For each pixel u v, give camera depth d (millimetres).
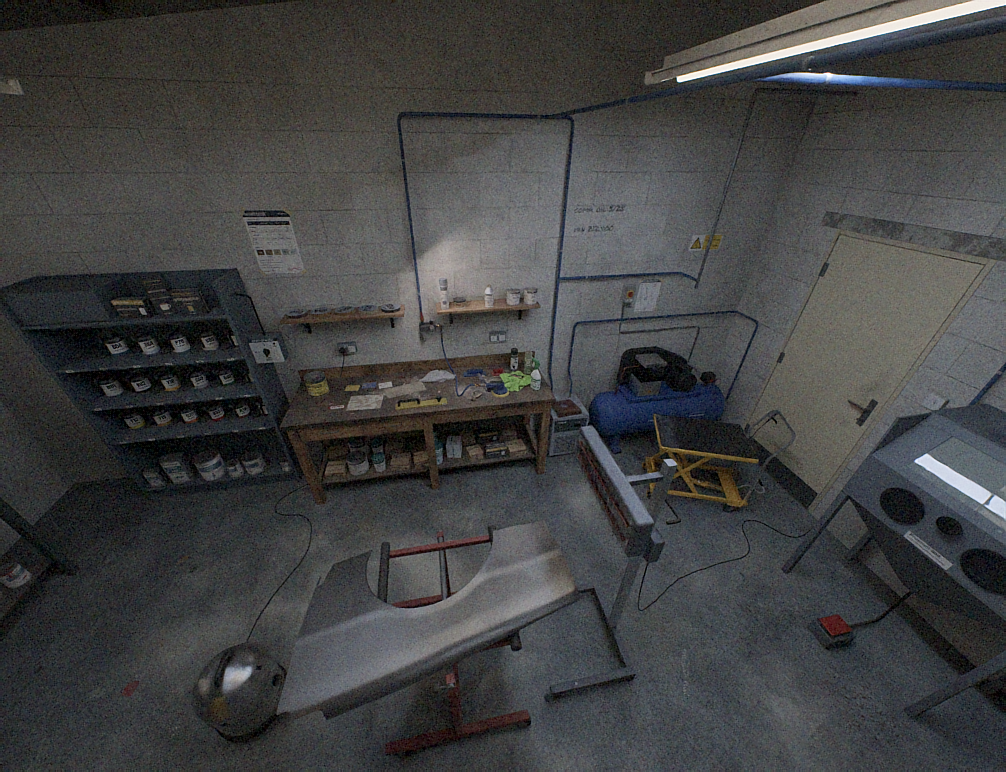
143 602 2547
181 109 2203
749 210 3206
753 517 3176
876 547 2739
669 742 1970
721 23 2457
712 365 4112
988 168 2015
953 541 1808
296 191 2528
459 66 2329
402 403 2964
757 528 3084
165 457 3136
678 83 1745
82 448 3263
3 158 2177
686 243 3265
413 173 2598
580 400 4034
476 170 2660
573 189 2849
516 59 2362
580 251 3127
